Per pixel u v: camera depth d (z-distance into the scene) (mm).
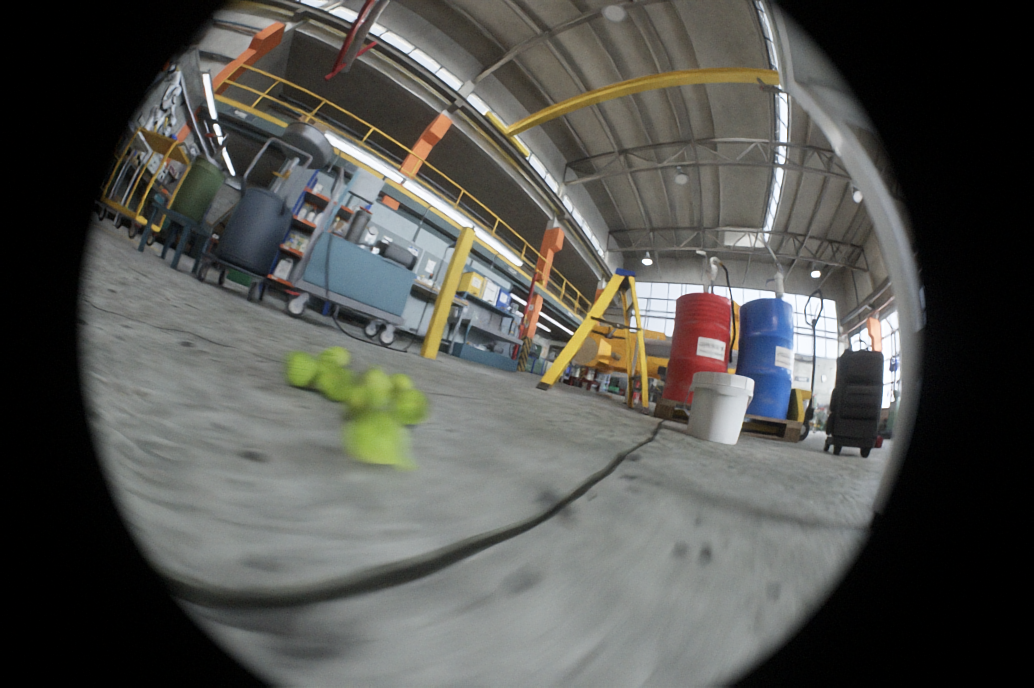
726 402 641
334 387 243
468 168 7451
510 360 4767
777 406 870
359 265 1210
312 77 3081
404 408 265
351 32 1509
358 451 147
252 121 1783
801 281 6989
